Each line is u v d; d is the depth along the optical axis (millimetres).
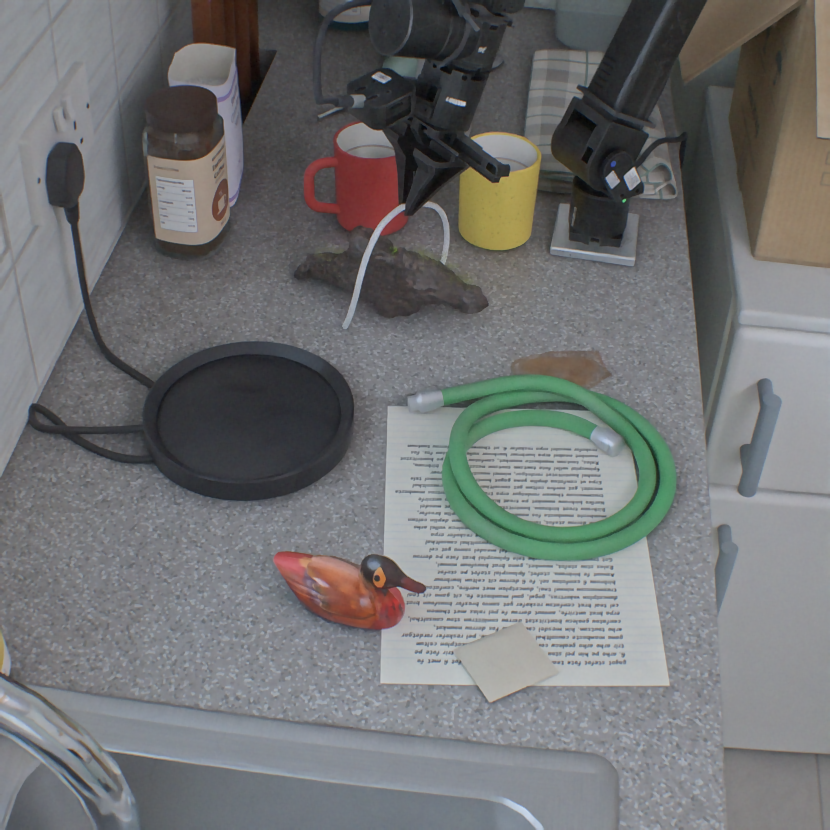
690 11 1170
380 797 851
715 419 1457
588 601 969
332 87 1571
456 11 1033
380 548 1005
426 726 881
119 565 983
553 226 1350
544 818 825
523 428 1112
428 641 937
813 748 1854
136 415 1112
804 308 1357
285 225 1337
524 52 1661
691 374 1174
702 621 956
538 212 1369
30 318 1090
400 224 1326
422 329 1212
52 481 1048
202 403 1102
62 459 1068
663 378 1169
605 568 994
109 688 895
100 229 1256
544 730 881
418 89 1083
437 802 847
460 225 1320
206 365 1143
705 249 1642
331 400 1110
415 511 1035
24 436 1088
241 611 953
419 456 1083
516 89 1580
